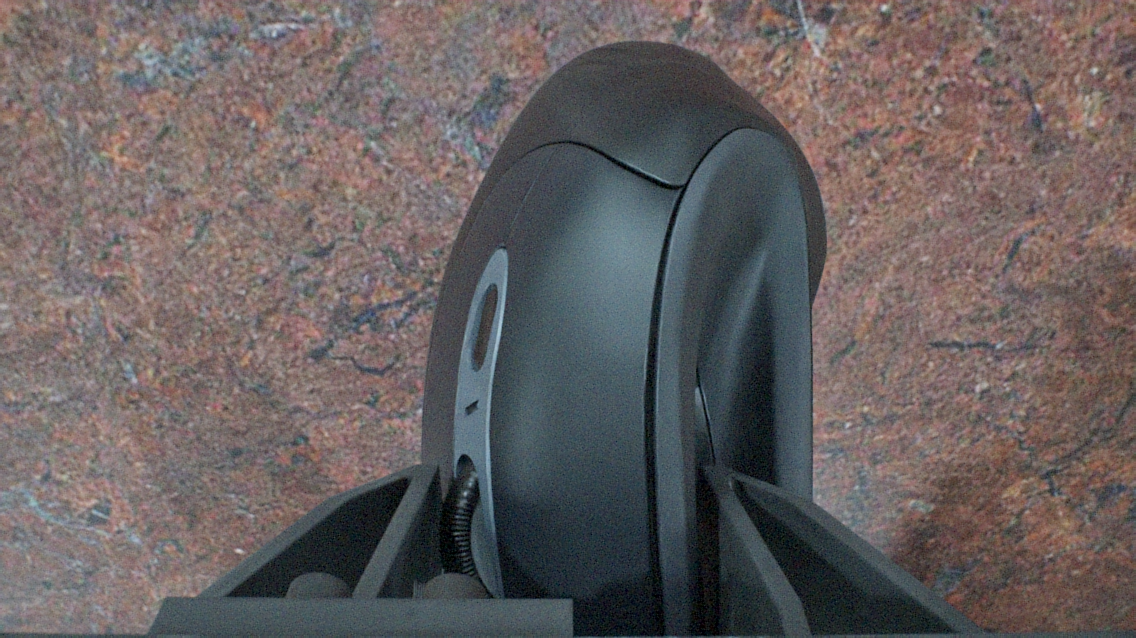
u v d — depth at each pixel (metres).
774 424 0.119
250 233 0.332
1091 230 0.342
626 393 0.088
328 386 0.360
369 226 0.333
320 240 0.334
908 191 0.334
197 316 0.346
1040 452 0.384
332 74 0.310
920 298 0.352
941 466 0.385
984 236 0.342
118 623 0.407
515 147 0.121
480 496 0.103
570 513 0.091
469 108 0.316
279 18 0.301
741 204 0.103
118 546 0.389
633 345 0.089
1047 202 0.337
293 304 0.345
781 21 0.307
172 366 0.354
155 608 0.404
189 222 0.330
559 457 0.092
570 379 0.092
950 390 0.370
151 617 0.406
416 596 0.092
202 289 0.341
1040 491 0.393
